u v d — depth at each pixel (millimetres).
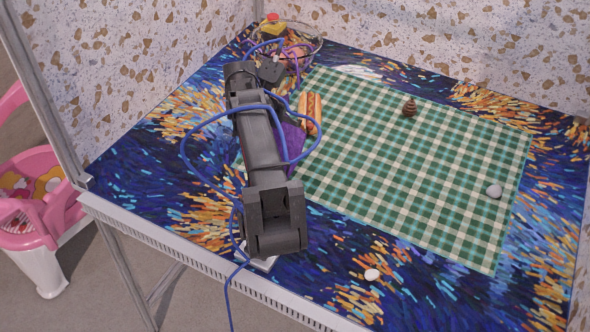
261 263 1013
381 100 1419
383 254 1056
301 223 687
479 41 1389
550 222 1128
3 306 1890
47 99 988
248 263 1024
